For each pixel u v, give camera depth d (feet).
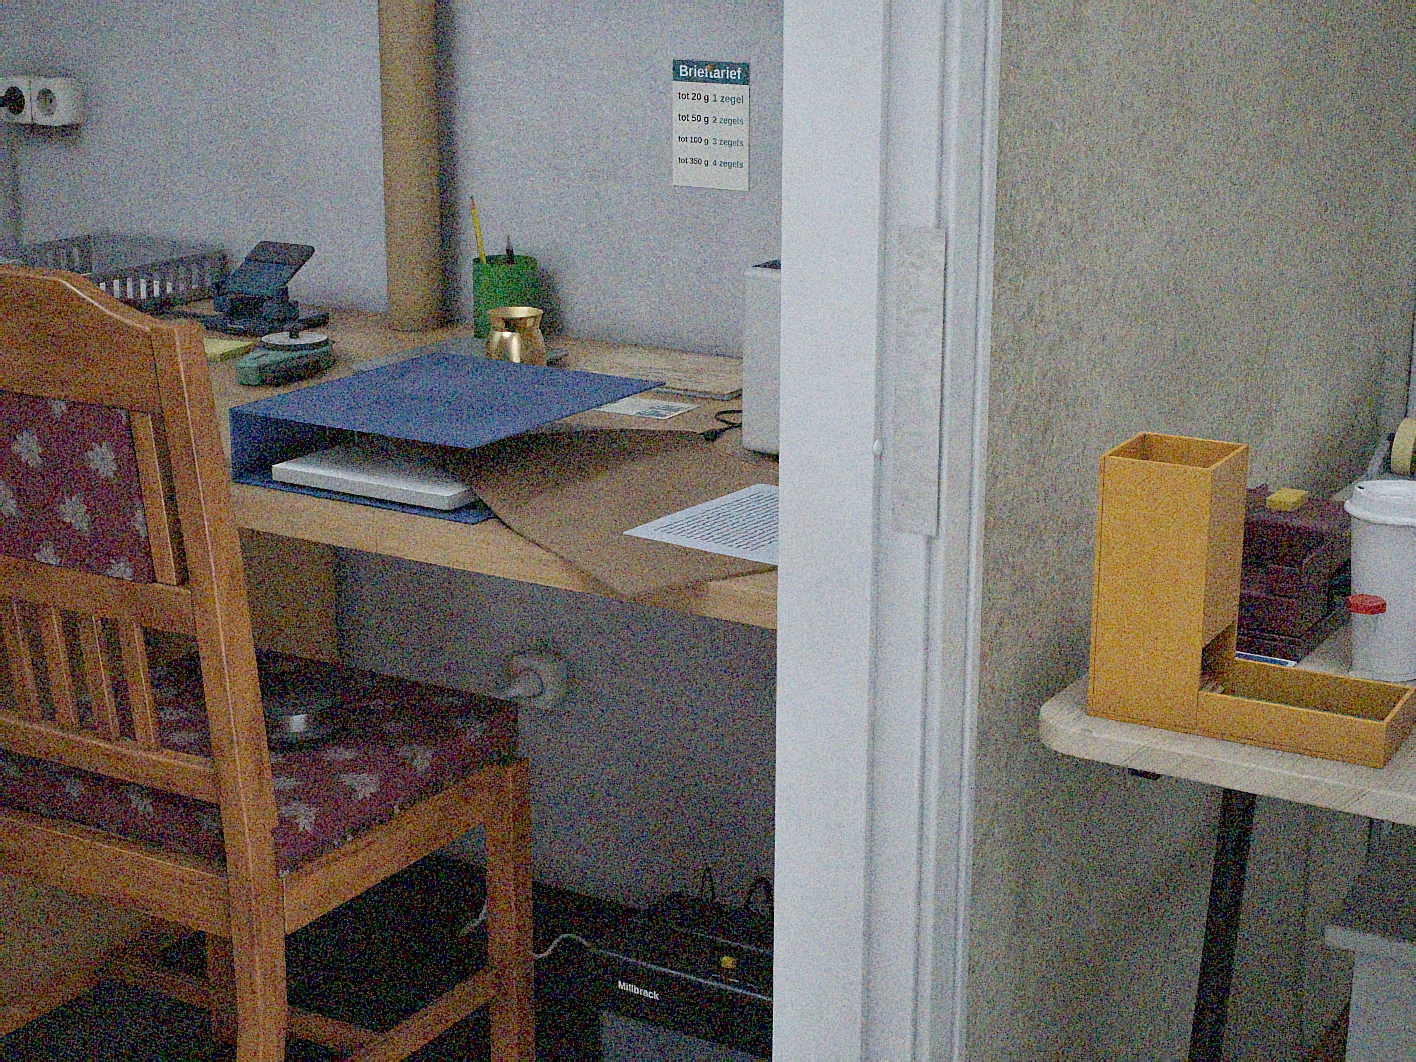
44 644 7.058
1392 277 7.913
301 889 7.068
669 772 9.852
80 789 7.289
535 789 10.265
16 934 9.156
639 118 9.187
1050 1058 6.163
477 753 7.788
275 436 7.448
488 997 8.080
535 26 9.345
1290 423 7.159
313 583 10.397
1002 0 4.982
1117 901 6.434
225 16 10.188
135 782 7.036
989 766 5.521
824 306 4.971
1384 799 5.013
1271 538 5.985
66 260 10.770
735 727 9.618
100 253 10.869
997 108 4.906
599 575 6.333
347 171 10.025
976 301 4.993
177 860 7.095
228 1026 8.884
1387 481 5.718
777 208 8.952
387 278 9.715
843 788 5.228
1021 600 5.542
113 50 10.585
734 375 8.731
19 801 7.456
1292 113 6.752
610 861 10.134
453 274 9.850
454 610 10.274
